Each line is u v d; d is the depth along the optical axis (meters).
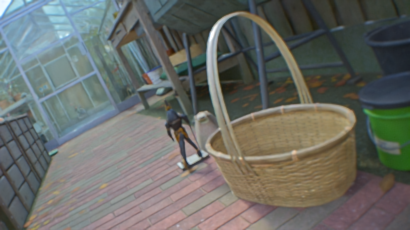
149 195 1.163
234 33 2.131
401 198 0.497
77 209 1.402
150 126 2.391
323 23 1.072
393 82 0.580
